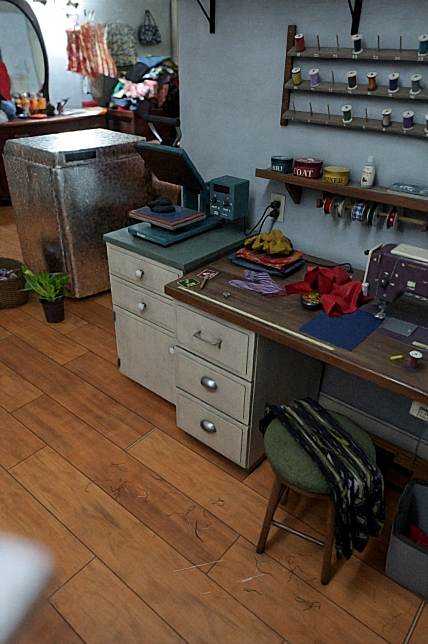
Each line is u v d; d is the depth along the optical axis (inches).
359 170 68.83
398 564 59.46
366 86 62.80
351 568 63.06
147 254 74.91
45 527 67.39
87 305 124.29
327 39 64.71
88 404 90.41
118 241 78.45
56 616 57.01
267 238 72.77
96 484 74.12
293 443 55.67
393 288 55.68
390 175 66.30
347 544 53.78
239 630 56.08
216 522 68.69
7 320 116.79
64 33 209.75
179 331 70.66
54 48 208.57
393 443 82.98
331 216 74.48
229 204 76.21
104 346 107.74
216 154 84.14
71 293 123.86
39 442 81.60
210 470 77.05
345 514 51.58
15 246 158.67
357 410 85.55
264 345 64.12
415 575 58.54
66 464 77.49
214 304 63.24
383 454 73.69
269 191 80.03
